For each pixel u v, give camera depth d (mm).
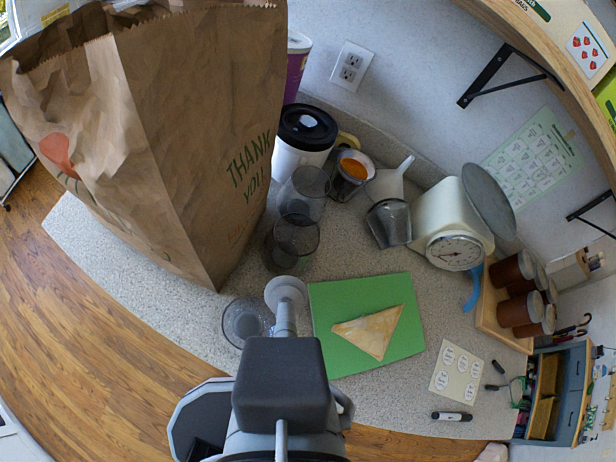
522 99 292
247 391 60
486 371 409
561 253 483
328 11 340
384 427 317
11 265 797
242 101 162
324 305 384
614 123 90
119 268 324
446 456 1002
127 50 59
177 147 120
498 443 986
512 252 584
